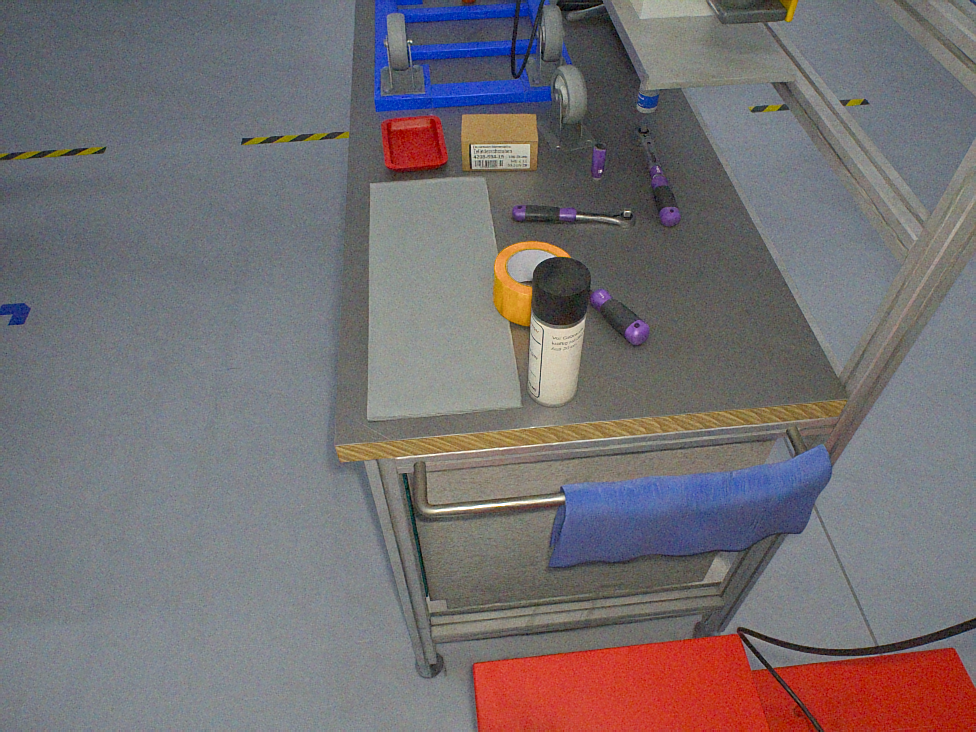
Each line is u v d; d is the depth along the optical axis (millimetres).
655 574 1393
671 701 967
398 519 1030
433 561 1247
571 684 982
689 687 979
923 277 760
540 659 1004
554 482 1086
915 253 770
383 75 1414
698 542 967
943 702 1039
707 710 960
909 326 830
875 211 837
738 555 1338
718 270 1076
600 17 1635
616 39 1565
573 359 850
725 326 1001
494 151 1215
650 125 1339
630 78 1453
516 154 1220
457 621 1415
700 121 1420
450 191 1195
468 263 1078
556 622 1413
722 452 1071
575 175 1237
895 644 669
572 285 770
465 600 1391
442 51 1498
